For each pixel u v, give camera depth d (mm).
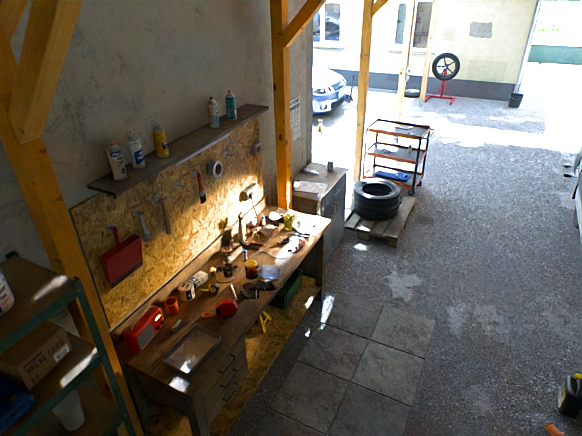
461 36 9231
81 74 1919
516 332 3631
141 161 2212
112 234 2263
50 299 1532
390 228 4826
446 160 6749
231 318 2632
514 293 4053
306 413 3025
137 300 2555
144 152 2373
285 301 3622
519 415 2978
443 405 3063
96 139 2068
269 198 3911
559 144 7209
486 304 3936
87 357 1773
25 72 1320
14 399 1529
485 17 8862
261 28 3169
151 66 2282
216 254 3216
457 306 3922
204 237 3052
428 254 4626
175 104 2514
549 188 5851
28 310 1486
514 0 8499
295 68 3811
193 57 2566
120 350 2434
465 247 4711
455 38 9303
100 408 2028
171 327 2578
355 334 3655
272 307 3689
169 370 2305
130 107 2214
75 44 1861
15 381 1644
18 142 1534
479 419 2961
